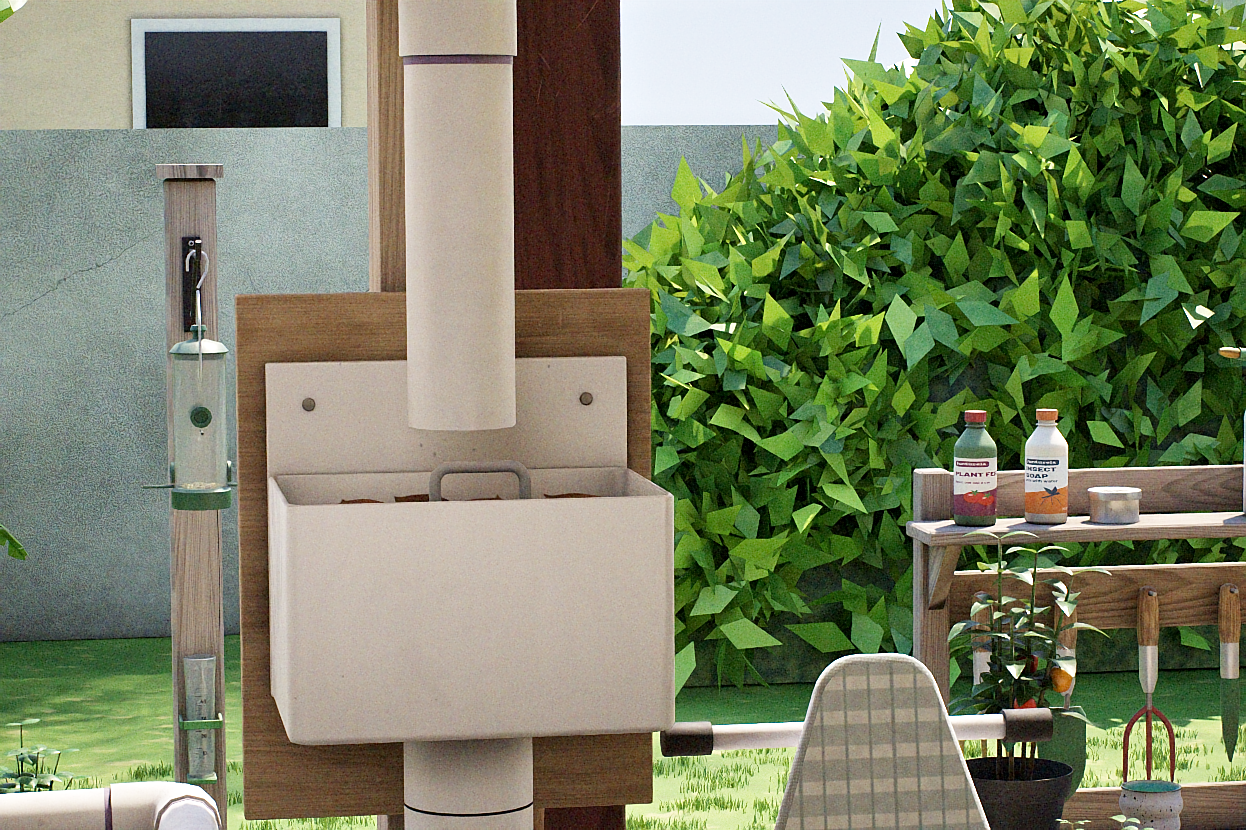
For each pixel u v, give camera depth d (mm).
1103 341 10530
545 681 2071
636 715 2083
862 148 11023
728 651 10479
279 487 2216
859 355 10434
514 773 2133
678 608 10438
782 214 10877
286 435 2218
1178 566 4569
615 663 2078
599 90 2655
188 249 4248
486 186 2114
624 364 2255
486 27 2102
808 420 10372
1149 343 10771
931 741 2722
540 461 2251
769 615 10508
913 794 2716
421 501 2198
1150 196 10586
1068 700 4505
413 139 2120
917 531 4411
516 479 2245
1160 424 10564
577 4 2645
